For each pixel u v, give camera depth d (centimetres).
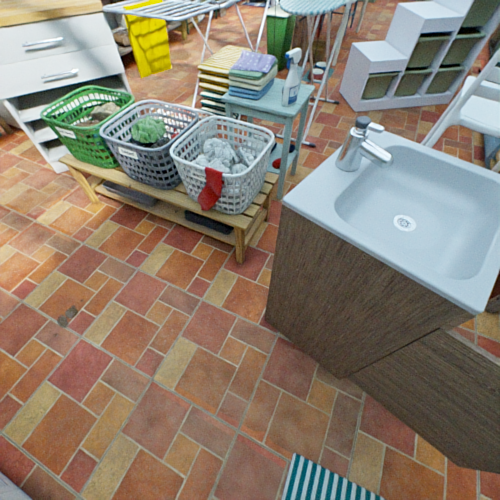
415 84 242.4
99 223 174.9
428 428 90.1
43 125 191.4
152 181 143.3
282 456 103.2
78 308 140.2
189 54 342.0
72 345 129.0
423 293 53.6
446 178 74.4
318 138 228.4
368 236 57.5
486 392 59.8
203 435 107.4
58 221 176.4
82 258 158.8
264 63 136.3
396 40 231.0
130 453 104.3
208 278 149.7
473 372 58.6
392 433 106.9
